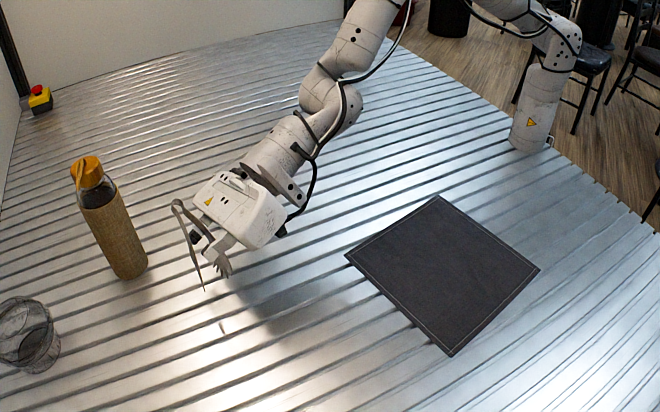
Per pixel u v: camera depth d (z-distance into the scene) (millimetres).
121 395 525
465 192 858
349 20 608
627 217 805
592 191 867
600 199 847
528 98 891
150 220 787
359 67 625
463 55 3132
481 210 819
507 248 744
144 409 514
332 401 540
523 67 3033
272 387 553
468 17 3300
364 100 1127
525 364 586
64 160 935
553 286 679
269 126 1029
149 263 708
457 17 3277
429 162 930
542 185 878
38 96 1089
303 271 706
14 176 887
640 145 2308
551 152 972
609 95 2614
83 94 1188
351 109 624
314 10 1548
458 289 678
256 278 693
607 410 505
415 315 643
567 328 616
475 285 683
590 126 2436
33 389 509
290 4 1485
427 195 851
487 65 3015
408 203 834
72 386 524
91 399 514
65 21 1110
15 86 1102
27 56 1102
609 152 2231
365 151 960
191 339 603
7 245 720
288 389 553
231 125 1033
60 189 851
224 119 1054
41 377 526
